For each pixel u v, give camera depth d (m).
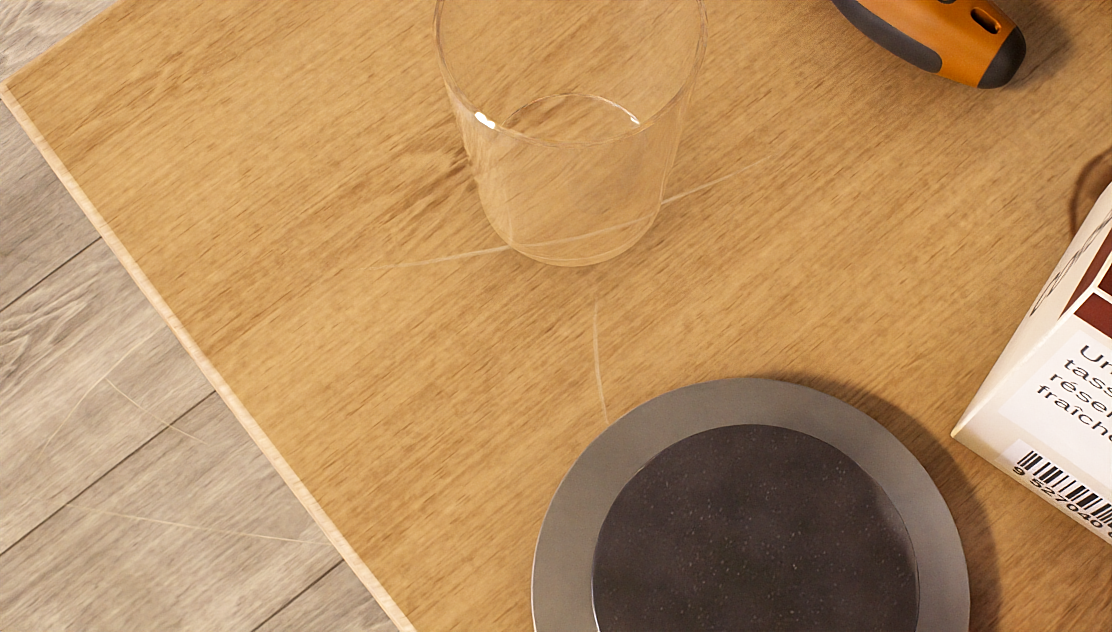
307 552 1.149
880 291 0.429
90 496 1.169
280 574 1.143
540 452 0.414
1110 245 0.308
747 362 0.422
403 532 0.407
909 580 0.376
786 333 0.425
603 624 0.374
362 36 0.465
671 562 0.379
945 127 0.449
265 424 0.419
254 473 1.174
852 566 0.377
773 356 0.423
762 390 0.407
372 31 0.466
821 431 0.402
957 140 0.447
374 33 0.465
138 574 1.145
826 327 0.426
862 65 0.457
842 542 0.380
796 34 0.462
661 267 0.434
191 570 1.146
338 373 0.424
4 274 1.242
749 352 0.424
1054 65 0.456
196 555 1.150
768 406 0.405
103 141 0.454
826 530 0.381
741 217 0.439
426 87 0.458
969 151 0.446
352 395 0.422
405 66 0.461
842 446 0.400
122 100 0.459
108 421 1.192
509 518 0.407
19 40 1.328
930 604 0.384
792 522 0.382
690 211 0.440
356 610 1.132
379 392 0.422
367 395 0.421
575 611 0.386
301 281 0.435
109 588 1.142
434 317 0.430
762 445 0.390
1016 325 0.425
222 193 0.446
